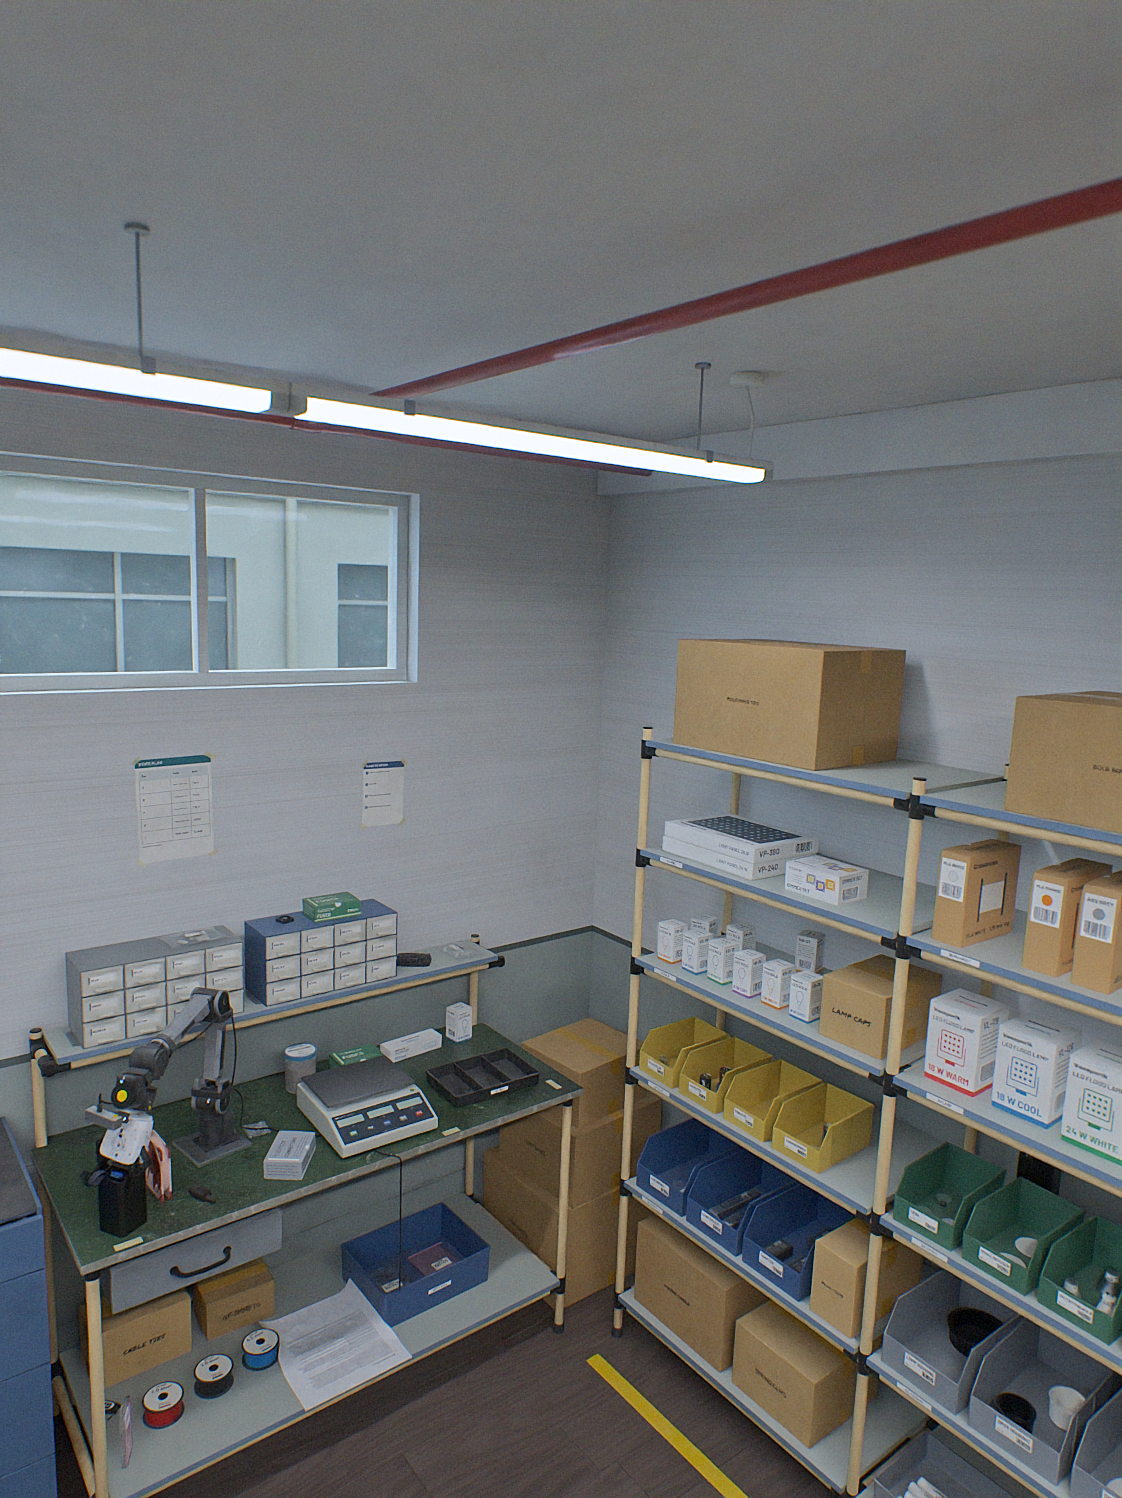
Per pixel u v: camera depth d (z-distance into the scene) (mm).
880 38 915
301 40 954
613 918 3794
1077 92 997
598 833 3830
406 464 3116
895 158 1159
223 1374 2706
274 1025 3121
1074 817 1966
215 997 2617
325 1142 2750
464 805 3441
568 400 2682
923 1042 2504
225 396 1560
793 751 2523
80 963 2600
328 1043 3249
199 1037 2762
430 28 926
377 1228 3424
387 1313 2946
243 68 1010
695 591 3336
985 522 2522
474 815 3473
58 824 2647
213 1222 2401
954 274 1555
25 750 2572
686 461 2179
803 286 1337
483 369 1936
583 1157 3308
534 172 1234
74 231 1507
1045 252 1445
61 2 905
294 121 1122
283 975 2885
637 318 1590
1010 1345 2334
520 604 3461
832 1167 2576
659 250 1496
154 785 2784
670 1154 3194
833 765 2524
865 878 2535
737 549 3178
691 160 1184
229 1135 2723
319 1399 2696
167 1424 2596
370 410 1710
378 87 1038
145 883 2810
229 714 2887
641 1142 3502
